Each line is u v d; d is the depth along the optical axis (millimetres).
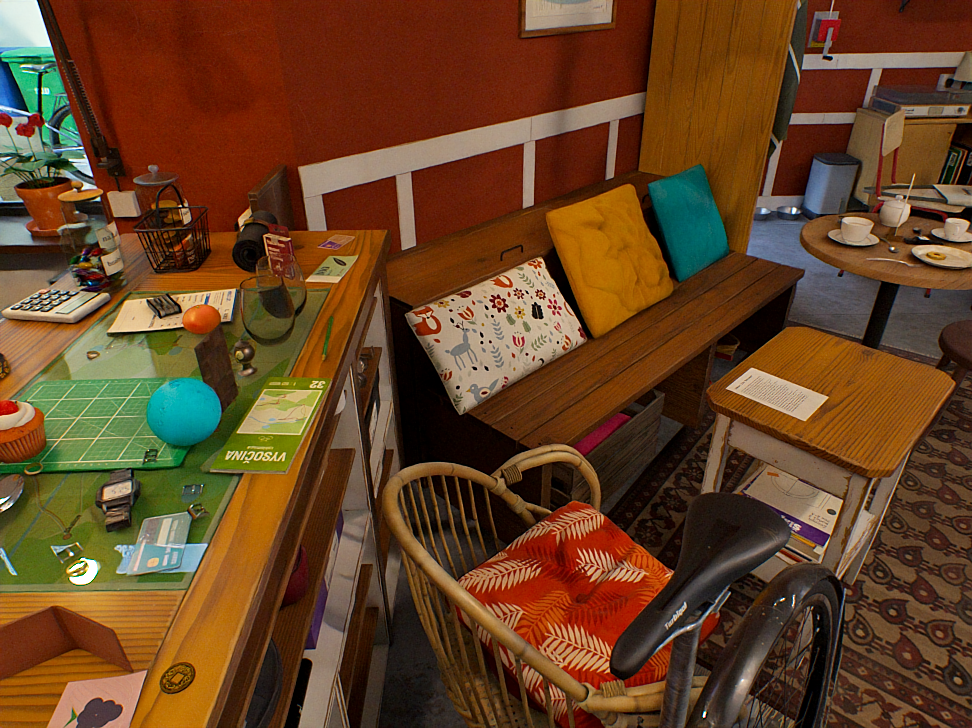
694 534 727
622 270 2216
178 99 1728
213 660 600
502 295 1942
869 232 2001
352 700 1363
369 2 1803
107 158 1801
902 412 1370
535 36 2280
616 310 2173
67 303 1226
